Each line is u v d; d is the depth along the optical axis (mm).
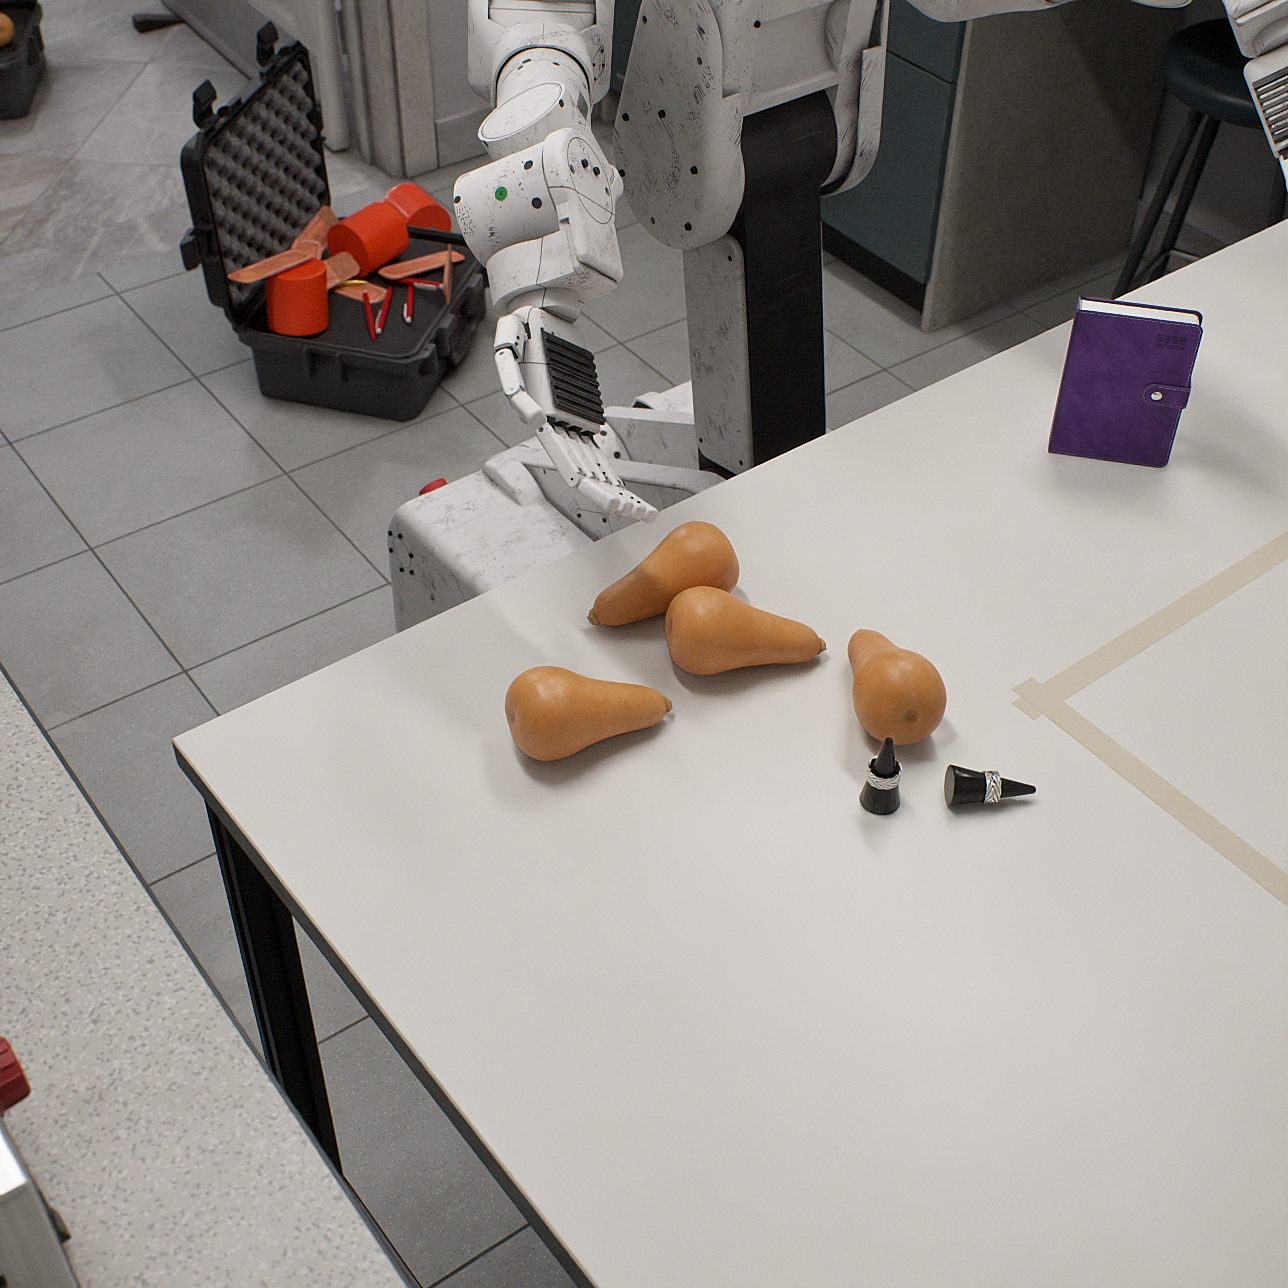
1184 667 1325
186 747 1249
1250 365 1629
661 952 1121
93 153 3579
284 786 1222
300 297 2808
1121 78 3043
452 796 1218
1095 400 1478
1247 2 1407
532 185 1248
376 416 2909
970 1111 1038
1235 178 3107
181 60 3906
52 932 1025
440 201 3453
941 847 1190
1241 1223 987
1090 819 1210
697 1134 1024
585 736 1216
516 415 2923
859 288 3235
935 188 2929
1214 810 1218
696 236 1644
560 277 1242
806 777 1236
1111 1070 1061
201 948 2105
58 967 1007
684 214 1642
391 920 1137
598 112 3714
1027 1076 1057
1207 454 1525
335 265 2962
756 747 1257
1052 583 1395
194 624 2530
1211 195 3165
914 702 1217
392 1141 1916
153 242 3321
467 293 2981
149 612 2548
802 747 1257
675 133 1601
